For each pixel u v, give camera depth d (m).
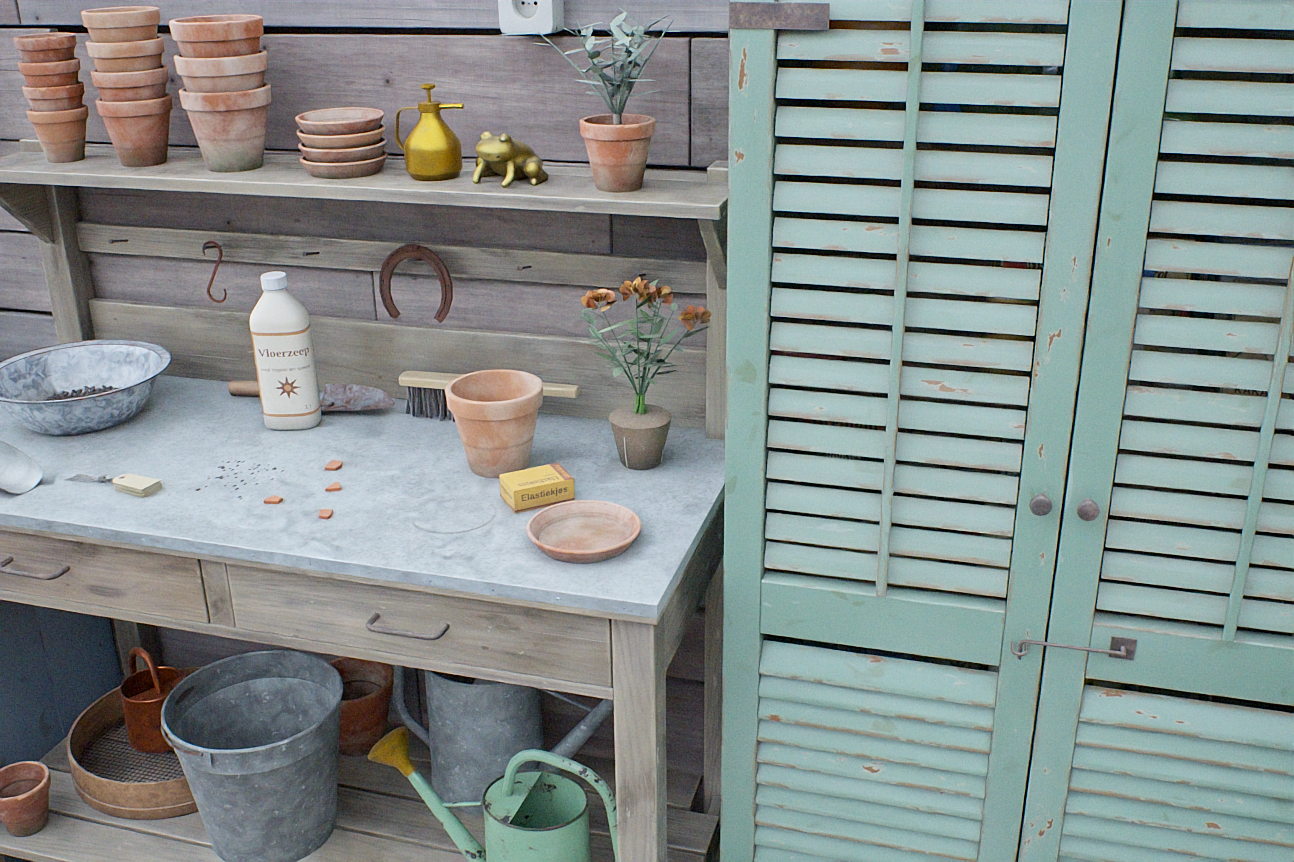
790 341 1.546
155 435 2.041
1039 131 1.377
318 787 2.061
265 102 1.942
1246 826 1.617
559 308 2.053
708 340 1.940
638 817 1.700
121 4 2.069
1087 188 1.375
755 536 1.648
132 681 2.371
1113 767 1.631
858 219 1.851
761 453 1.602
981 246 1.440
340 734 2.311
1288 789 1.577
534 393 1.835
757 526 1.642
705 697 2.189
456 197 1.809
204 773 1.977
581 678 1.642
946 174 1.420
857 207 1.461
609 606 1.559
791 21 1.394
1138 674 1.571
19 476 1.884
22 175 2.003
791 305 1.529
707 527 1.774
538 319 2.071
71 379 2.196
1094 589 1.545
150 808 2.174
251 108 1.924
